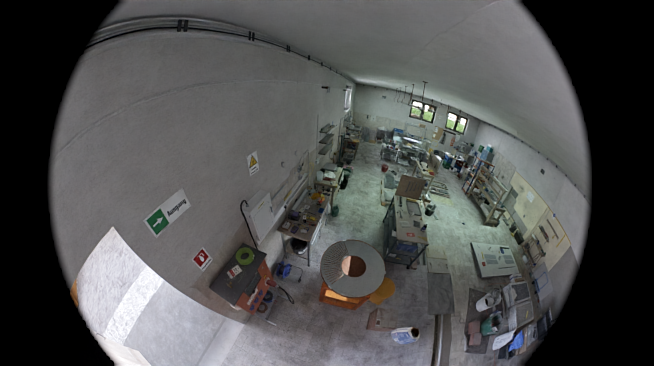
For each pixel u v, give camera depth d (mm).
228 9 389
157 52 284
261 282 1374
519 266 1543
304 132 2469
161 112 482
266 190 1773
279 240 2401
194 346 949
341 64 2495
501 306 1040
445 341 1103
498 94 840
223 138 1000
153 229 536
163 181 598
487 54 355
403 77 2636
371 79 4446
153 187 535
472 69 724
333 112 4004
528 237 1814
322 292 1739
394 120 7929
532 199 1942
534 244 1405
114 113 205
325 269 1757
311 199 2821
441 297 1841
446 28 382
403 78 2764
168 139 578
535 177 1844
